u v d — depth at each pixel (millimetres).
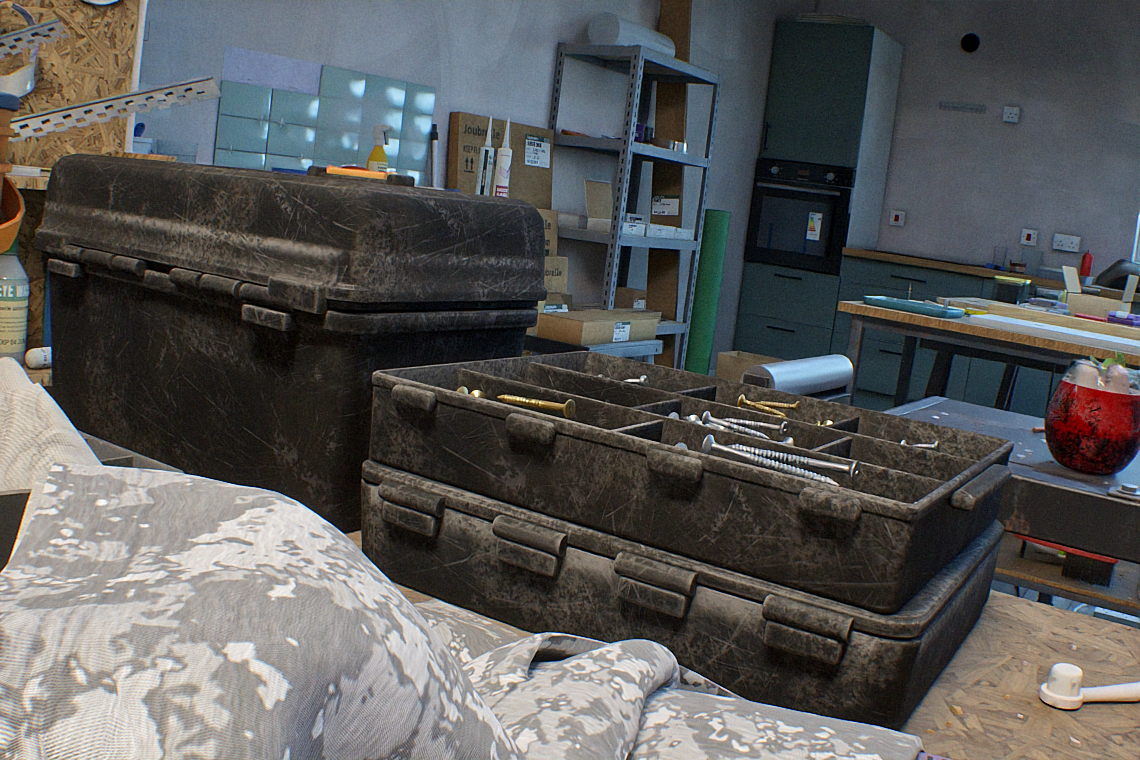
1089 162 5821
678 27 5060
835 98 6044
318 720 195
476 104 4196
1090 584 2478
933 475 588
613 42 4532
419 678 223
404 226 651
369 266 632
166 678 179
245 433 698
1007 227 6113
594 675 337
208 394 716
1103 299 3188
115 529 239
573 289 5001
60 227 798
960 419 1327
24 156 1729
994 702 529
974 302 3306
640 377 743
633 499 520
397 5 3738
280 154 3441
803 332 6259
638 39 4650
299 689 190
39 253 1791
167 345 737
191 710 175
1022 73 5987
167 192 720
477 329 724
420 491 579
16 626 175
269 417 682
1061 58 5855
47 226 809
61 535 232
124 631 182
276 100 3378
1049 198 5965
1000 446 638
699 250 5066
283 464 679
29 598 197
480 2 4092
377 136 3644
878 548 457
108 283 773
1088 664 591
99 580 211
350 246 625
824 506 460
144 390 760
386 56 3748
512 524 547
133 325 759
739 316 6475
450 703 232
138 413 769
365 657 209
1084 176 5844
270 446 685
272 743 178
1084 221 5865
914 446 652
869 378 6058
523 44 4358
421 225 663
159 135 3057
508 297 739
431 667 230
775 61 6225
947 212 6304
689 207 5760
